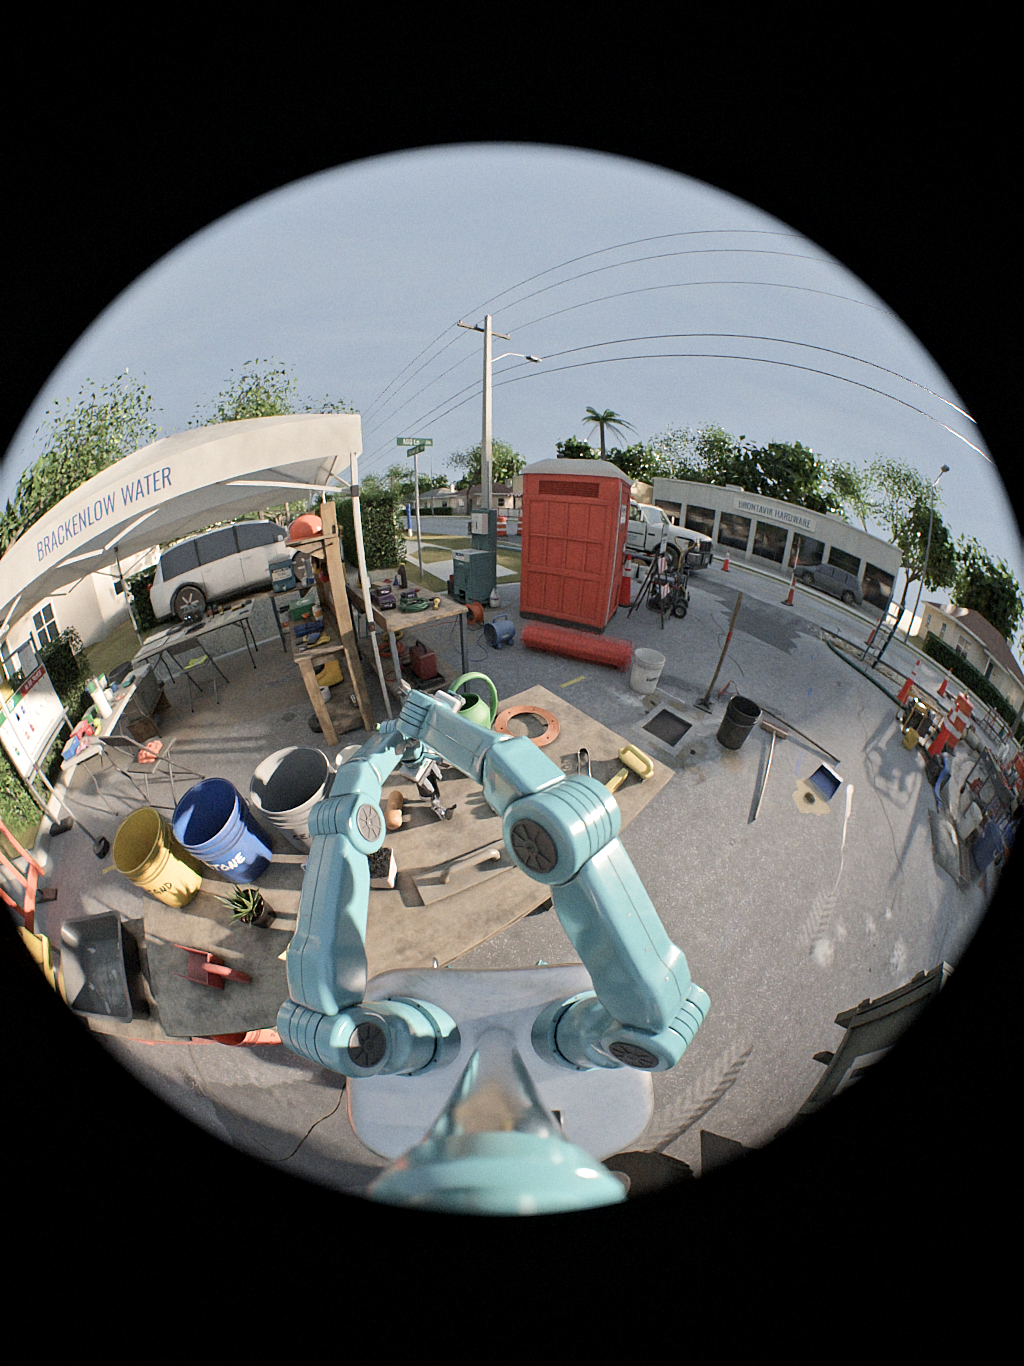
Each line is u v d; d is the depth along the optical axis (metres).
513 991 0.342
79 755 0.752
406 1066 0.166
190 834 0.536
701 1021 0.153
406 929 0.579
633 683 2.872
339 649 1.992
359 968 0.243
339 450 1.215
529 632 3.481
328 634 2.128
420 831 0.836
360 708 2.245
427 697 0.458
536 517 3.645
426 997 0.323
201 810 0.613
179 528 2.307
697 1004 0.172
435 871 0.715
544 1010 0.303
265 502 2.976
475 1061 0.106
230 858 0.532
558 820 0.242
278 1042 0.428
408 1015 0.246
